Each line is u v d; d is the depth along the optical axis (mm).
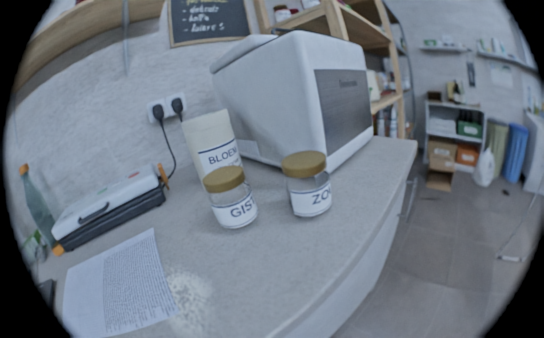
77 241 177
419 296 537
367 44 1033
